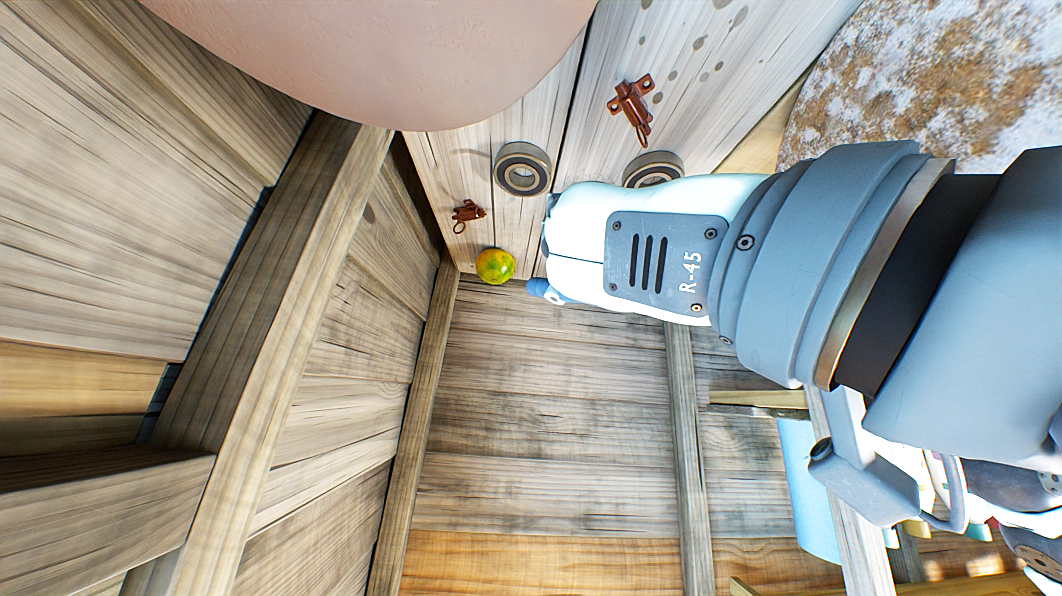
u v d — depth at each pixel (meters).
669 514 0.577
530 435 0.598
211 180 0.166
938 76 0.125
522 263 0.589
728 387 0.697
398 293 0.451
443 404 0.601
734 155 0.295
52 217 0.103
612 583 0.521
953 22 0.117
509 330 0.674
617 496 0.579
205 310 0.167
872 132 0.161
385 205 0.387
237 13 0.077
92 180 0.115
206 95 0.153
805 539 0.457
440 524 0.518
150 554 0.112
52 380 0.108
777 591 0.547
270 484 0.230
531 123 0.281
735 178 0.080
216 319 0.166
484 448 0.576
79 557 0.089
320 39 0.083
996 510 0.237
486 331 0.666
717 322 0.080
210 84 0.154
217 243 0.173
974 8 0.110
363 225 0.333
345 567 0.365
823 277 0.051
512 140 0.302
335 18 0.078
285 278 0.181
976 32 0.110
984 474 0.230
